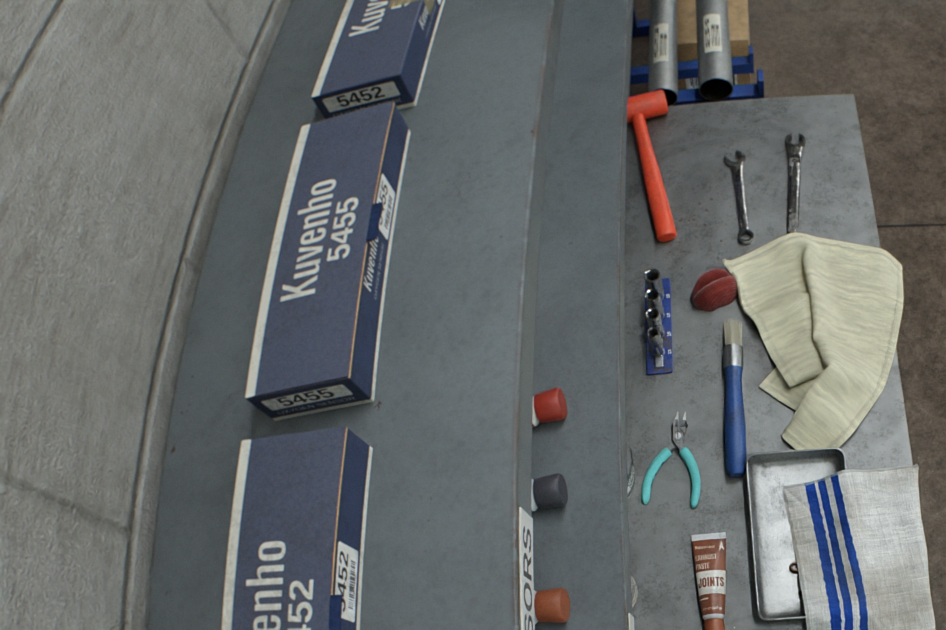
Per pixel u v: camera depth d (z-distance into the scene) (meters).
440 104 0.487
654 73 1.409
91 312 0.365
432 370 0.442
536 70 0.493
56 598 0.341
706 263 1.305
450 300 0.452
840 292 1.290
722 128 1.369
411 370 0.442
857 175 1.347
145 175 0.399
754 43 2.464
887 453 1.238
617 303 0.804
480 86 0.490
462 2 0.512
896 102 2.408
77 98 0.315
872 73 2.436
